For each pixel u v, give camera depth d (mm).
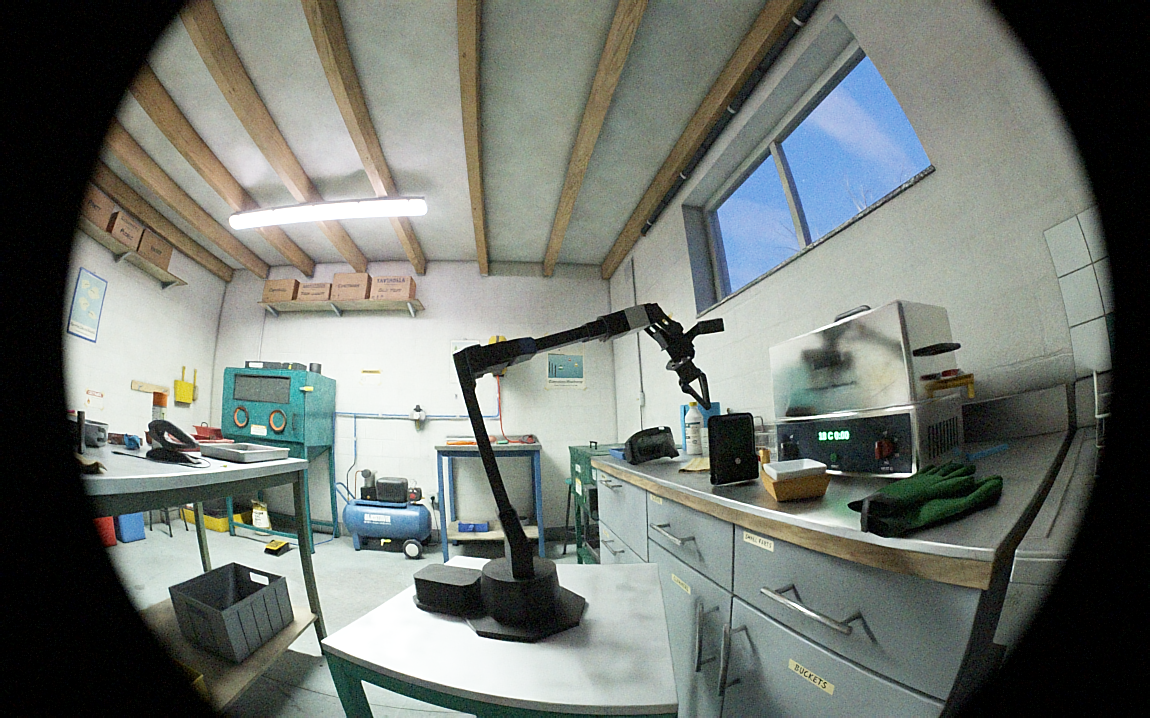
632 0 951
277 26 801
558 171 2192
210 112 1034
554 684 317
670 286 2257
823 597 343
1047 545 95
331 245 2751
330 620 1221
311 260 2928
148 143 926
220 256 2470
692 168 1857
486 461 545
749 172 1671
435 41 1165
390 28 1039
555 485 3103
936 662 156
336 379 2874
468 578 534
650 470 1015
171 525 1478
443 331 3189
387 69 1249
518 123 1750
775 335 1310
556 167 2151
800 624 367
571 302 3503
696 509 703
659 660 359
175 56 594
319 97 1279
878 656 229
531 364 3296
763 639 431
